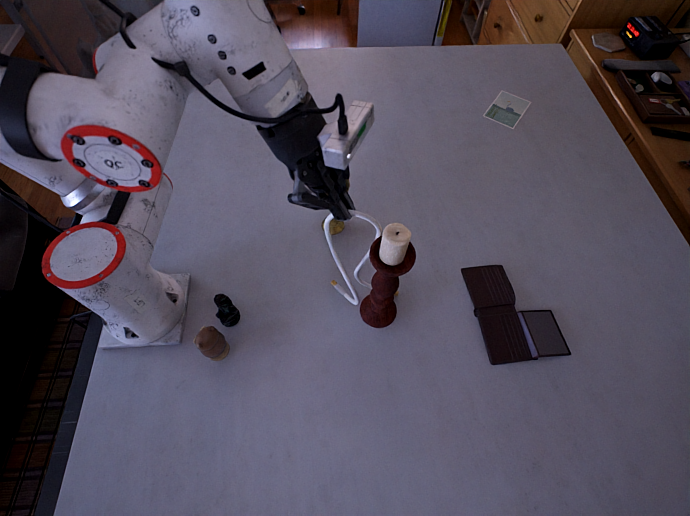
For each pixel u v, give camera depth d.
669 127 1.160
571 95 1.136
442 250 0.844
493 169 0.974
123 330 0.666
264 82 0.373
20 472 1.349
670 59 1.344
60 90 0.314
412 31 1.930
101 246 0.563
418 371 0.707
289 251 0.832
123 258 0.559
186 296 0.758
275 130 0.410
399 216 0.889
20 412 1.448
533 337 0.731
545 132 1.050
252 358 0.711
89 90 0.320
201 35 0.343
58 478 0.608
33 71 0.310
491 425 0.663
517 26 1.881
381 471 0.623
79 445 0.630
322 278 0.801
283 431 0.649
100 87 0.325
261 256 0.824
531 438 0.654
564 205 0.920
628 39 1.373
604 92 1.294
